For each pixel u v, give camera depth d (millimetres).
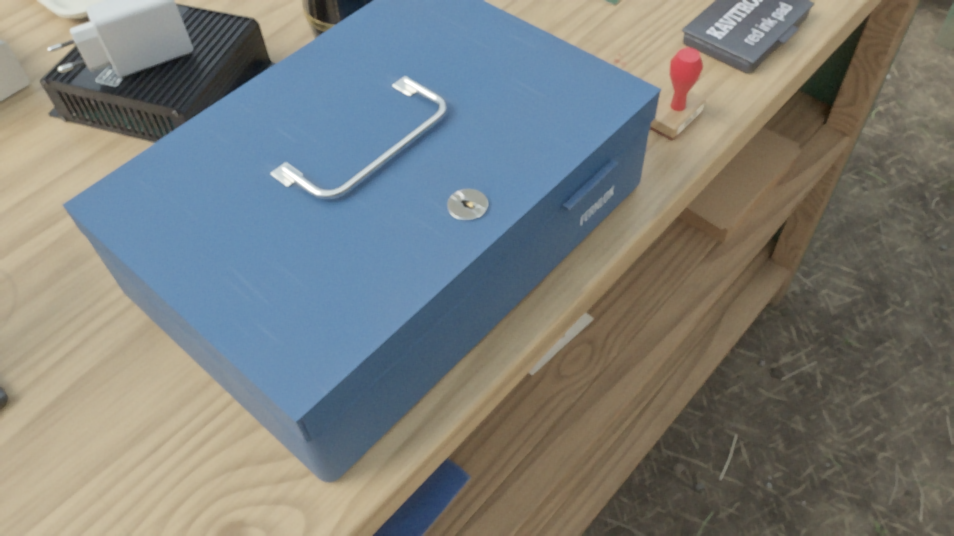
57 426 471
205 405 476
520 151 472
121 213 454
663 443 1409
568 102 496
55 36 703
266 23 702
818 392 1457
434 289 414
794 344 1520
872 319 1547
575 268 528
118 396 482
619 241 540
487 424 942
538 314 507
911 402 1437
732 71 641
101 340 507
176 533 430
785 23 651
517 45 532
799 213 1376
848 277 1609
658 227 564
